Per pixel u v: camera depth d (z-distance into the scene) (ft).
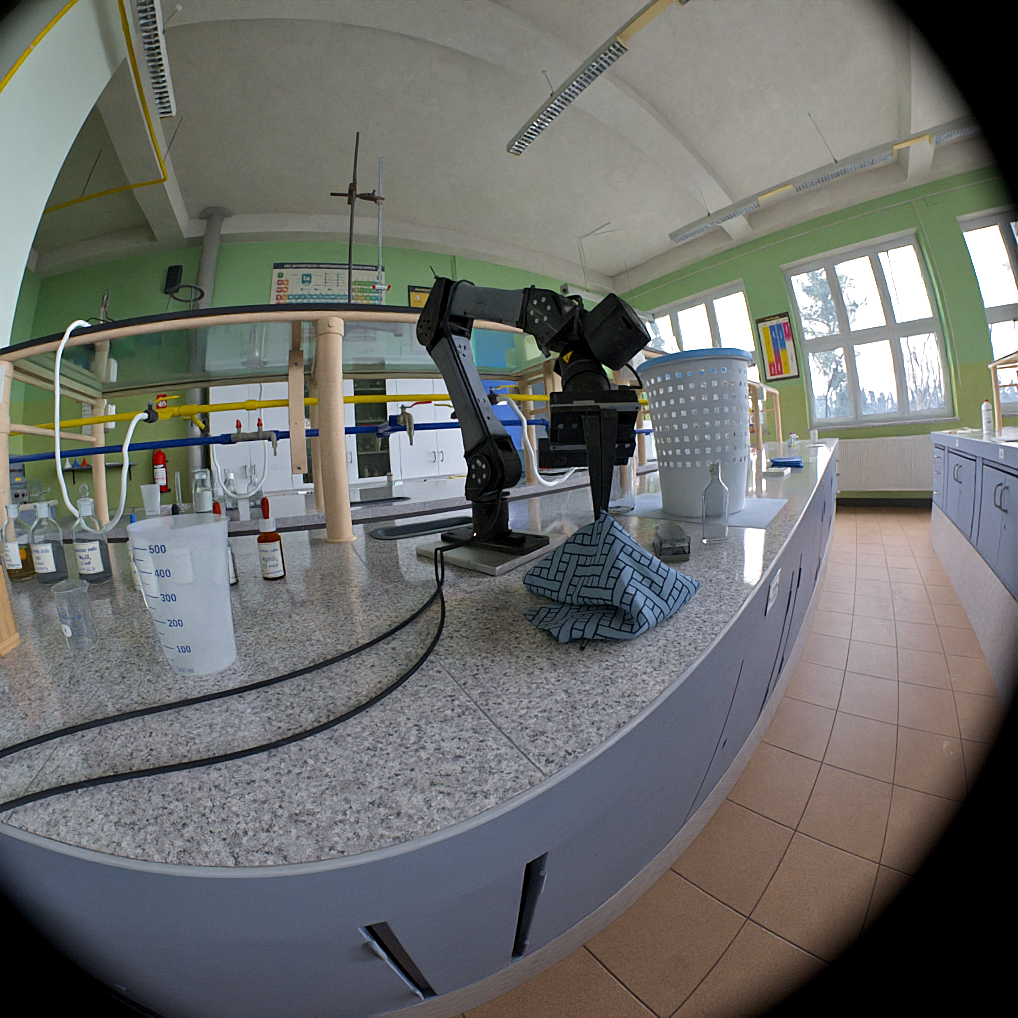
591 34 4.219
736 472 1.671
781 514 1.425
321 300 12.281
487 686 0.700
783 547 1.010
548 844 0.398
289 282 11.729
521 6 3.749
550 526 2.250
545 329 1.376
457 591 1.318
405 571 1.605
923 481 3.907
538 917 0.514
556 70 5.081
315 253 12.178
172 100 3.155
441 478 13.131
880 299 5.303
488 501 1.888
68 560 1.282
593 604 0.956
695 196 8.867
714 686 0.667
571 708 0.574
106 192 4.477
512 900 0.463
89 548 1.036
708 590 0.914
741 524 1.469
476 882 0.330
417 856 0.292
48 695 0.305
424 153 9.142
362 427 3.317
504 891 0.451
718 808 1.492
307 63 4.851
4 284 1.423
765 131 5.062
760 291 10.756
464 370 1.785
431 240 13.564
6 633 0.342
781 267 9.529
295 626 1.019
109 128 3.313
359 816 0.341
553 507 2.925
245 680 0.676
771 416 11.220
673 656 0.647
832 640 2.650
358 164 9.236
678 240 10.088
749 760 1.816
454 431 13.202
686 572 1.107
